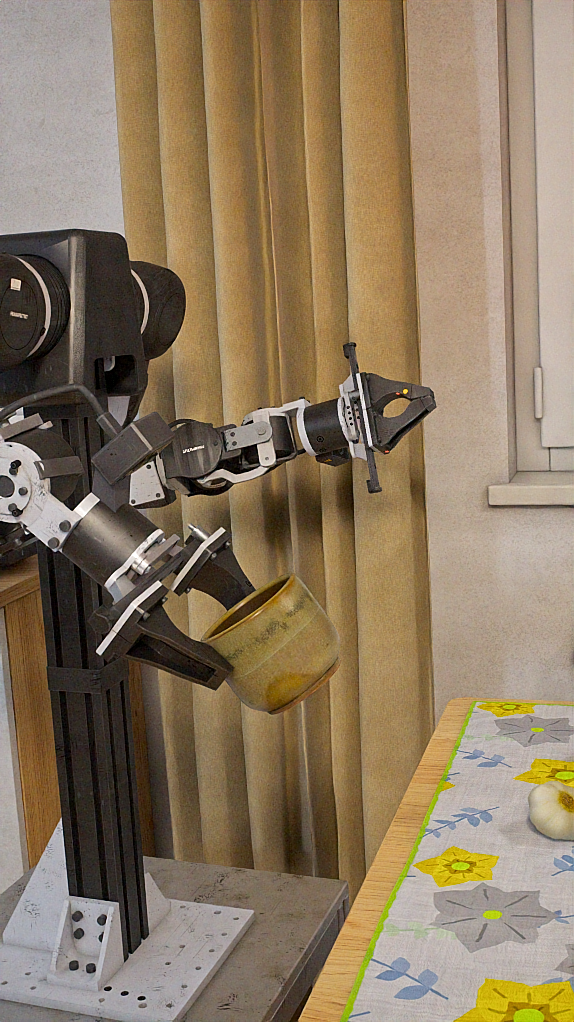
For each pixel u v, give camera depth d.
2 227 1.990
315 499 1.774
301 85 1.678
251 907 1.352
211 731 1.774
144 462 0.771
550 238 1.830
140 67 1.656
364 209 1.559
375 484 1.274
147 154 1.681
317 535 1.783
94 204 1.935
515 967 0.723
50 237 1.087
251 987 1.189
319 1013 0.689
